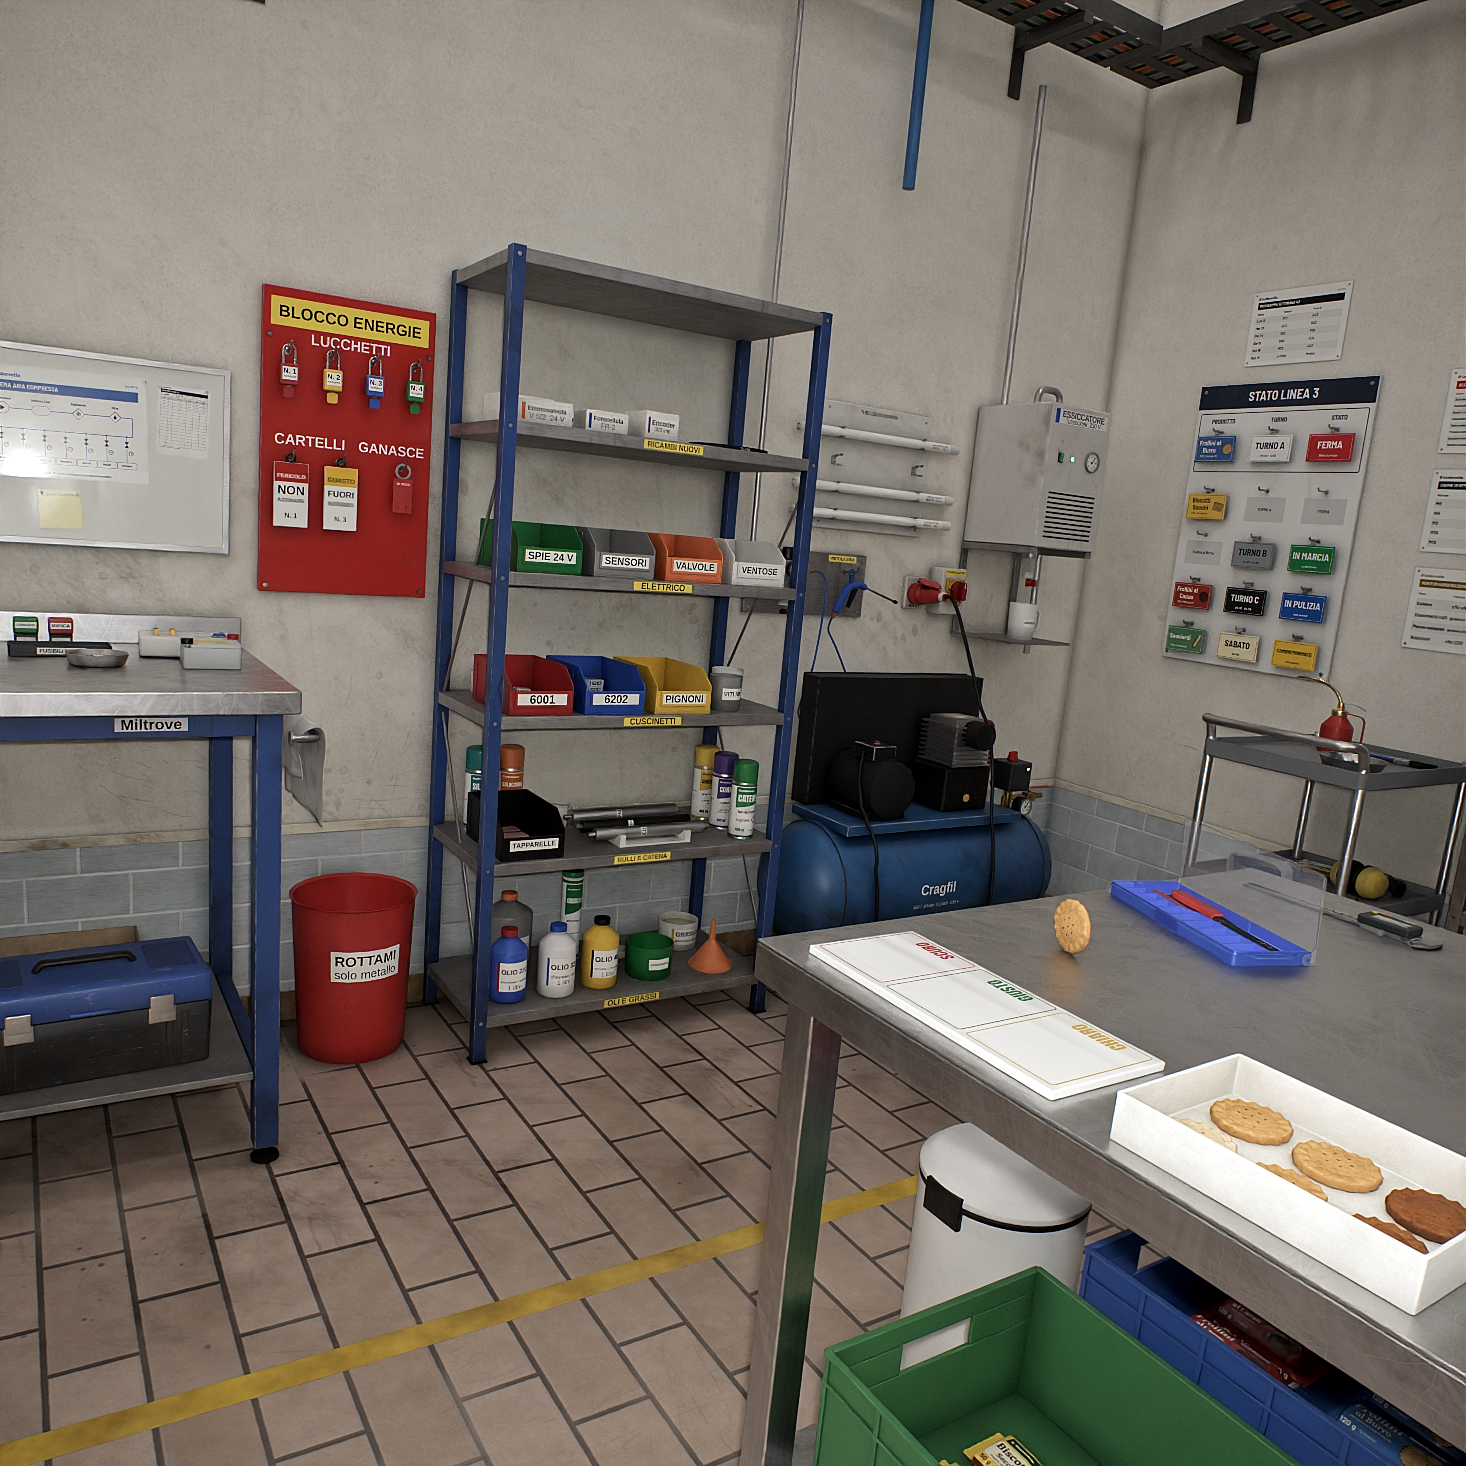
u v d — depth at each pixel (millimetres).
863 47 2966
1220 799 3404
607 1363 1661
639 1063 2615
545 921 2989
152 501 2296
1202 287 3404
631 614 2946
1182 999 1006
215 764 2402
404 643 2645
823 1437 1100
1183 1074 778
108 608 2304
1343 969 1122
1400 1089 858
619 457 2799
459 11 2423
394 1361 1626
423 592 2624
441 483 2615
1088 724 3821
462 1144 2211
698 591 2601
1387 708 2975
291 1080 2394
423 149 2443
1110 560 3726
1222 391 3346
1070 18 3050
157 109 2169
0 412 2127
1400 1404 570
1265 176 3218
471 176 2508
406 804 2728
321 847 2633
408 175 2438
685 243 2813
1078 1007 968
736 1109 2443
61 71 2076
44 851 2325
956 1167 1581
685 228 2805
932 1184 1575
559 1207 2035
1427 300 2855
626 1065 2600
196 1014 2043
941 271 3250
